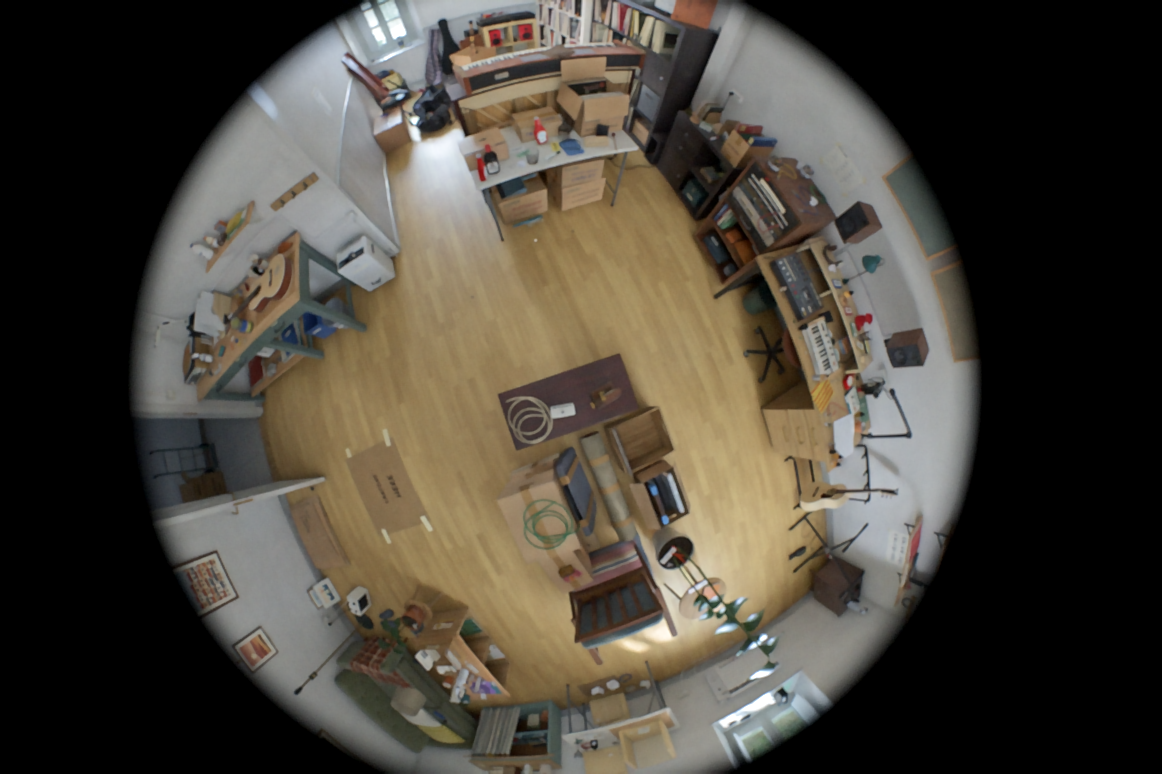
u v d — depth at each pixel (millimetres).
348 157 1392
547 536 1291
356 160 1539
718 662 1748
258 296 1161
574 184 1922
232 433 2079
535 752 1208
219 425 2088
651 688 1786
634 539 1989
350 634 1623
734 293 2150
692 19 723
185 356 1056
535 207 2114
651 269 2167
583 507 1594
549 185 2128
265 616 1026
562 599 1957
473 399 2094
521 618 1941
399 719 1262
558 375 1611
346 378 2116
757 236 1475
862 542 1402
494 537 2008
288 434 2078
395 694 1312
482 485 2043
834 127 678
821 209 1071
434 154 2306
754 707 1009
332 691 1043
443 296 2161
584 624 1306
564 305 2145
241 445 2067
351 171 1433
